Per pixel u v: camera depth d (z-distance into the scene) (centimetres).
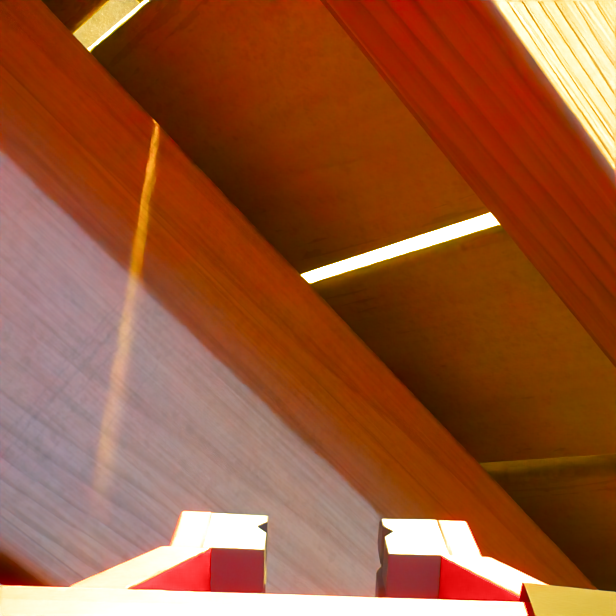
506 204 25.6
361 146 31.7
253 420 28.8
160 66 33.4
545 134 23.2
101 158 27.0
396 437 32.5
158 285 27.5
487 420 40.8
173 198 28.4
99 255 26.5
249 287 29.6
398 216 33.5
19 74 25.9
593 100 23.4
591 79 23.5
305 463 29.8
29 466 24.2
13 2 26.1
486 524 34.5
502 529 35.0
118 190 27.2
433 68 23.3
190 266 28.3
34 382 24.7
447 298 35.8
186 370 27.6
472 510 34.2
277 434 29.3
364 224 34.7
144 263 27.3
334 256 37.0
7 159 25.2
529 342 35.5
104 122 27.3
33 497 24.1
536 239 26.1
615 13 24.8
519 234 26.3
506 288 33.8
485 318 35.6
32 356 24.8
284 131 32.9
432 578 14.6
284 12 28.9
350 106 30.6
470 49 22.4
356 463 31.1
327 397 30.8
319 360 30.9
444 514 33.3
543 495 43.4
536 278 32.7
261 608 10.7
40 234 25.5
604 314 27.1
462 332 36.9
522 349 36.0
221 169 36.2
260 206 36.8
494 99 23.2
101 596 10.8
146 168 27.9
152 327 27.2
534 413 38.8
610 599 11.1
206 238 28.9
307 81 30.6
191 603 10.7
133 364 26.6
